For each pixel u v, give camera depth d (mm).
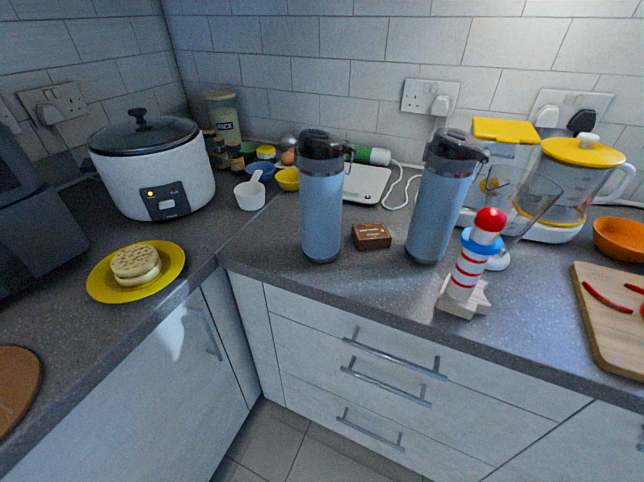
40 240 528
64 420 437
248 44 944
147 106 1035
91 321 498
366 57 828
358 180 848
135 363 533
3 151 457
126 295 522
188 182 689
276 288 646
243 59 980
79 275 583
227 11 910
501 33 685
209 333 649
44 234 531
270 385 1026
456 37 723
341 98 924
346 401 844
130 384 535
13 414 376
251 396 1065
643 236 619
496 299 529
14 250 500
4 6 668
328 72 894
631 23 597
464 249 446
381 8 750
